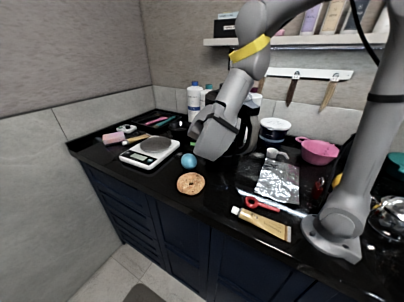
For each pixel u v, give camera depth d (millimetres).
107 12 746
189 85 958
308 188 529
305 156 641
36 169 671
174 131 773
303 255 356
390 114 231
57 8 602
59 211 795
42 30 584
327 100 639
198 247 623
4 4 499
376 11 507
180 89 991
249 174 588
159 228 710
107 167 623
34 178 674
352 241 355
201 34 790
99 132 837
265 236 393
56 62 641
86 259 1010
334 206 310
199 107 882
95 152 715
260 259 460
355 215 287
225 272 613
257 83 773
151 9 851
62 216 814
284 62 683
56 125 689
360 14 475
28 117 608
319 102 690
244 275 551
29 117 610
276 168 613
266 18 299
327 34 529
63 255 874
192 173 549
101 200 949
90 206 933
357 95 621
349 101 641
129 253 1202
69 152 752
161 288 1026
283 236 388
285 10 277
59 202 783
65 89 690
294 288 436
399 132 606
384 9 458
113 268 1119
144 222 787
